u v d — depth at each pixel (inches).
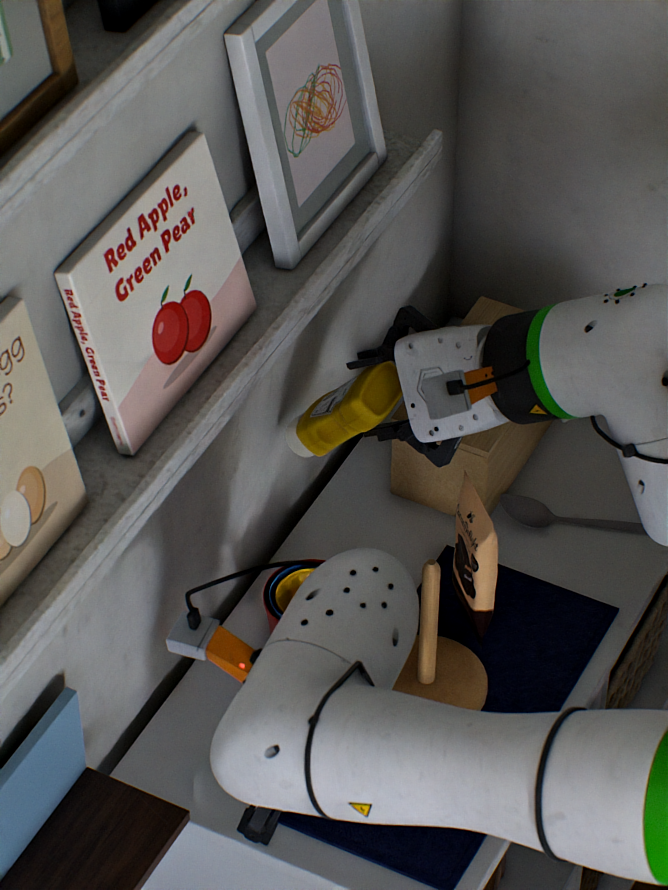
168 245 74.93
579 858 64.40
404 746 66.96
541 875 99.88
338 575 72.78
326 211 82.89
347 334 95.93
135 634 86.06
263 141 78.26
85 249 71.55
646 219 97.99
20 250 68.61
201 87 75.98
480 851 83.94
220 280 77.76
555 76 95.49
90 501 73.46
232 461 89.14
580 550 94.88
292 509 96.83
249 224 82.02
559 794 63.83
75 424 74.72
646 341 77.32
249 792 69.91
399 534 95.53
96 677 84.08
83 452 75.07
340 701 68.65
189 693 89.35
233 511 90.92
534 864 100.31
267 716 69.24
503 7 94.51
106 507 73.27
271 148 78.74
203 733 87.92
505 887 99.43
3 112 60.26
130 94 63.06
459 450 93.57
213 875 86.83
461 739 66.38
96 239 71.88
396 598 72.70
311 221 82.46
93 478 74.21
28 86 61.00
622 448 78.90
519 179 99.95
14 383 68.76
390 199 83.89
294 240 81.24
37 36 60.83
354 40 82.55
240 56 76.30
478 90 97.91
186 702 89.02
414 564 94.31
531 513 96.30
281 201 79.97
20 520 70.11
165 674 90.04
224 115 78.29
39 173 59.95
